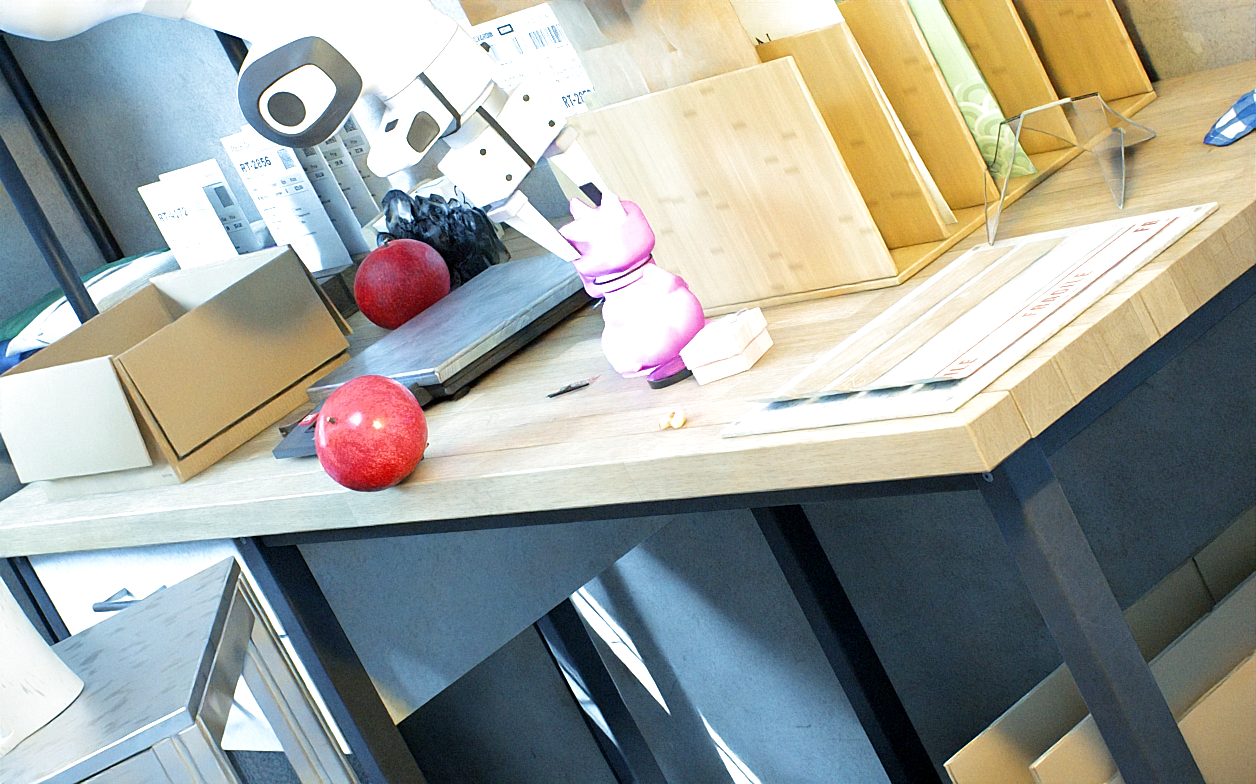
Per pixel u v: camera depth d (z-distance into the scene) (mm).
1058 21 2794
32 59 4401
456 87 2657
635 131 2752
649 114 2725
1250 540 2703
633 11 2684
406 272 3318
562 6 2759
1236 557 2693
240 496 3066
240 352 3287
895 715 3552
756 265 2724
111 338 3577
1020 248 2493
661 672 4009
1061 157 2698
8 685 2767
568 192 2874
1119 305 2254
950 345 2338
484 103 2679
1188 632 2526
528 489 2643
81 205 4432
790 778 3913
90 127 4379
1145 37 2830
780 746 3892
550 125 2709
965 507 3374
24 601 4408
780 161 2626
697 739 4029
